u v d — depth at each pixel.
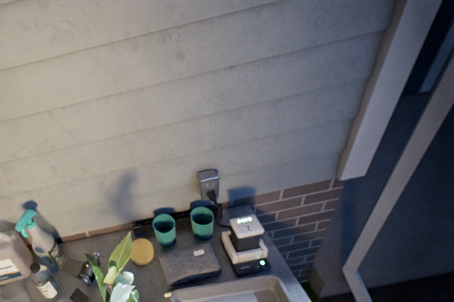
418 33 0.764
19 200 1.032
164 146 0.943
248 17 0.726
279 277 0.895
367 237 1.214
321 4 0.723
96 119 0.858
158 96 0.834
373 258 1.484
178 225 1.124
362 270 1.449
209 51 0.765
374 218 1.145
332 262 1.511
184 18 0.705
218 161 1.009
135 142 0.926
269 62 0.806
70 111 0.837
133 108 0.849
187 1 0.685
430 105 0.834
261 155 1.010
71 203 1.060
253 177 1.078
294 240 1.353
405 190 1.757
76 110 0.837
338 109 0.921
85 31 0.703
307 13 0.732
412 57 0.806
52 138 0.881
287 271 0.904
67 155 0.932
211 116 0.897
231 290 0.876
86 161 0.951
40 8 0.668
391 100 0.889
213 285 0.863
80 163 0.953
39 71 0.757
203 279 0.940
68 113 0.840
